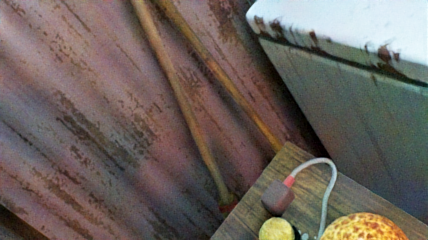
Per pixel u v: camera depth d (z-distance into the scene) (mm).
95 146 918
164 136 1000
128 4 864
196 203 1100
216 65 890
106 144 923
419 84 586
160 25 917
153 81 939
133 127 945
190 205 1096
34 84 820
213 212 1124
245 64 1052
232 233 636
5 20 778
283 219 561
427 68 535
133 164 970
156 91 947
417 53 541
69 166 894
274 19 799
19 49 793
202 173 1088
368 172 988
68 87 863
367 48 610
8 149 834
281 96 1123
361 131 844
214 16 974
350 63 694
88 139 906
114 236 1001
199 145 898
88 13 831
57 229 935
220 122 1052
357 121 823
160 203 1034
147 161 1000
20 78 810
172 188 1055
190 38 859
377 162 899
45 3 801
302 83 901
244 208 651
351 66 692
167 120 991
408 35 566
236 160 1129
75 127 885
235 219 649
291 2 796
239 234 627
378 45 592
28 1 775
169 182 1046
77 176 910
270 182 650
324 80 803
